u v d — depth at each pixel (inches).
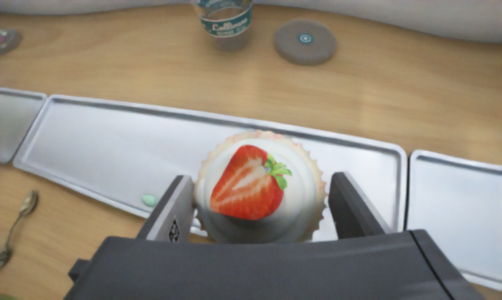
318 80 12.61
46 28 18.60
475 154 10.10
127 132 12.46
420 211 9.37
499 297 7.88
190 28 15.25
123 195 11.13
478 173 9.58
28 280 10.00
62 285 9.75
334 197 4.43
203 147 11.64
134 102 13.37
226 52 13.98
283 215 3.91
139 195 11.06
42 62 16.59
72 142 12.72
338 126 11.52
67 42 17.12
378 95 11.94
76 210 11.22
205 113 11.78
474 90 11.48
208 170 4.44
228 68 13.49
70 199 11.50
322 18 14.48
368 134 11.20
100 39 16.40
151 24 16.07
